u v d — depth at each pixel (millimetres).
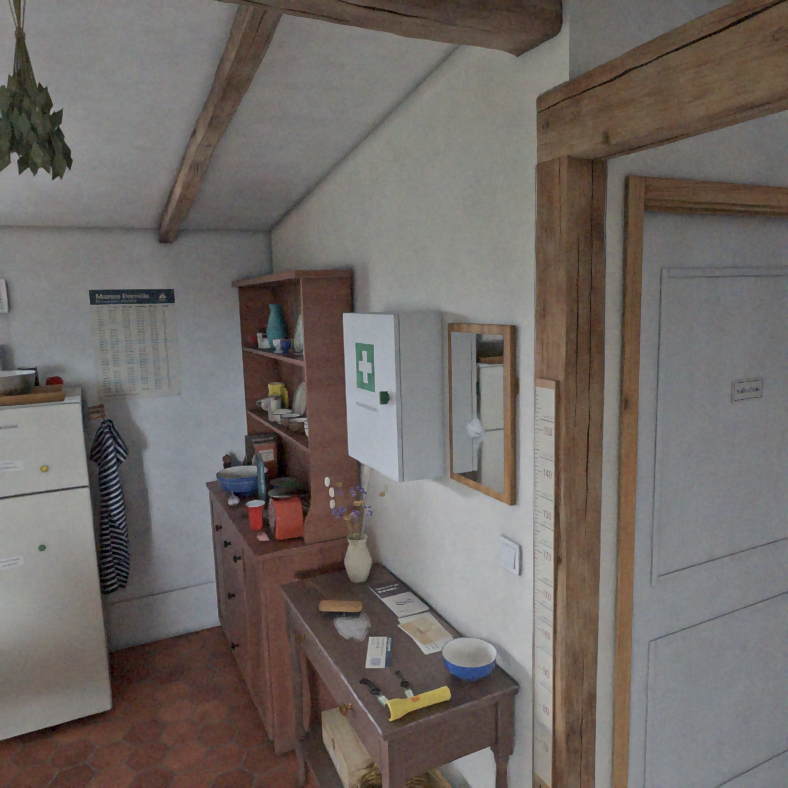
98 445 2930
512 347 1543
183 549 3456
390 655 1801
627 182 1394
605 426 1465
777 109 1000
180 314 3301
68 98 1745
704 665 1831
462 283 1740
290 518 2516
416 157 1908
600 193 1369
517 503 1602
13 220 2839
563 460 1421
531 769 1654
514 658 1679
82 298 3093
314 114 1989
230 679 3066
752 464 1815
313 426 2442
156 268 3223
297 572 2486
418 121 1877
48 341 3051
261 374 3442
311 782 2394
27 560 2578
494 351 1596
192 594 3496
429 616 2016
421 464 1889
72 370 3112
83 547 2665
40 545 2588
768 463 1847
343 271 2407
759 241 1711
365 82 1803
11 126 1037
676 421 1655
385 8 1181
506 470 1599
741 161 1556
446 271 1811
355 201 2356
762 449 1826
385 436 1916
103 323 3145
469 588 1858
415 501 2131
